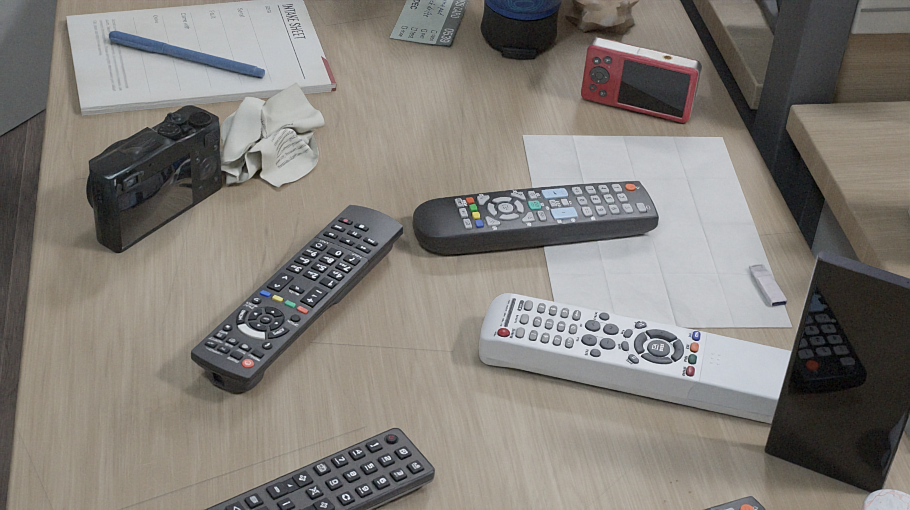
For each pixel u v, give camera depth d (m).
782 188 1.306
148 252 1.105
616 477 0.961
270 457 0.956
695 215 1.180
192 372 1.011
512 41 1.336
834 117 1.229
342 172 1.196
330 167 1.200
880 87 1.265
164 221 1.128
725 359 1.016
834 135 1.209
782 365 1.016
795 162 1.290
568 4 1.426
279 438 0.969
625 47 1.265
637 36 1.388
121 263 1.093
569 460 0.970
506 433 0.985
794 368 0.936
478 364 1.034
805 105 1.241
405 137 1.239
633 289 1.106
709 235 1.161
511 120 1.268
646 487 0.956
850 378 0.921
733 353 1.021
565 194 1.151
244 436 0.968
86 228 1.122
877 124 1.225
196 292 1.074
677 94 1.262
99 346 1.025
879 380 0.912
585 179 1.208
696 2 1.465
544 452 0.974
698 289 1.110
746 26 1.395
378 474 0.929
